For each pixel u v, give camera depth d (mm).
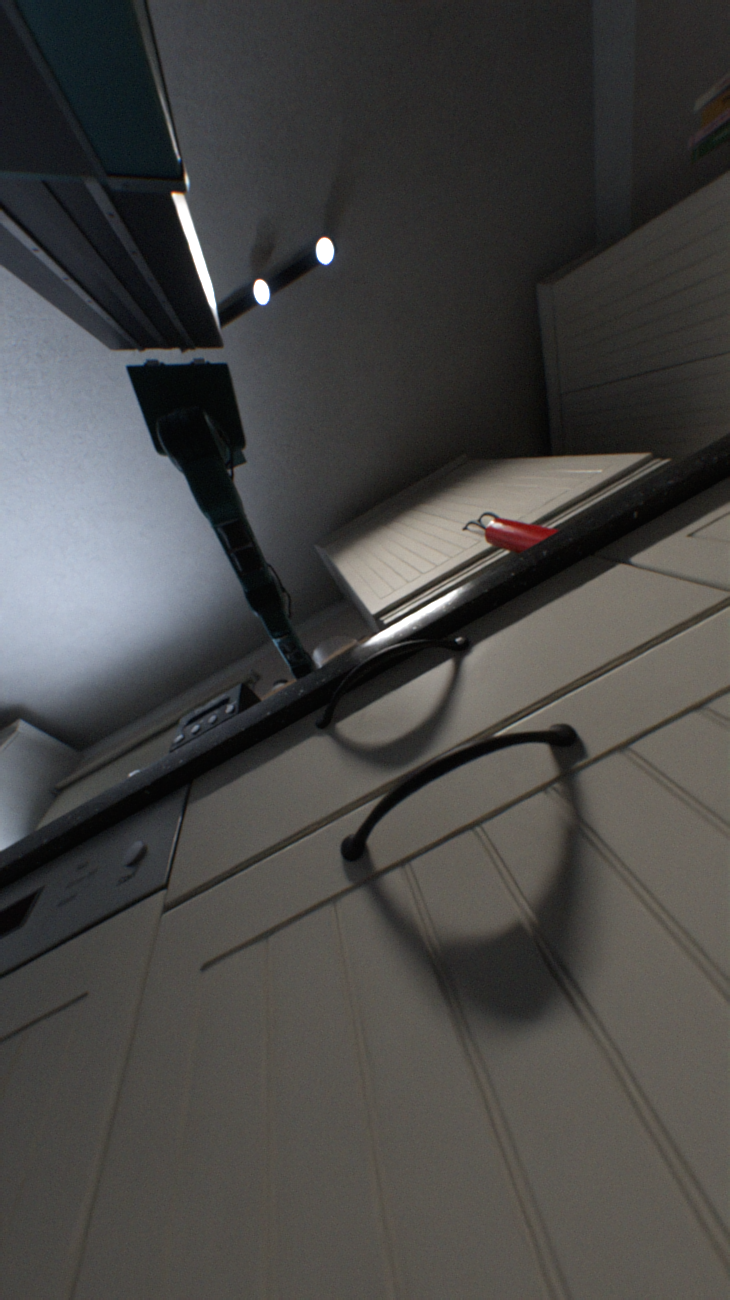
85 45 173
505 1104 121
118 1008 212
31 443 1360
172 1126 158
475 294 1464
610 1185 102
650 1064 114
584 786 185
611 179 1326
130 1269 133
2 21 161
